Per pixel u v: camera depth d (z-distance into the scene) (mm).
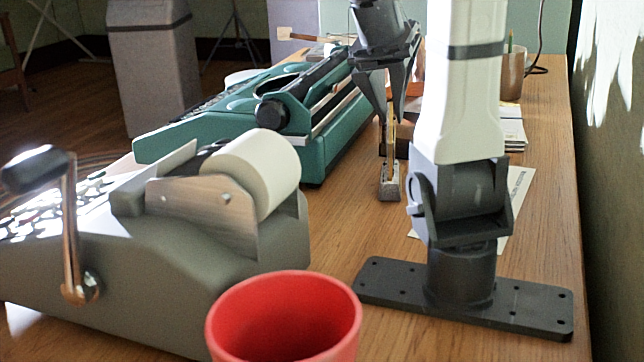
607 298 600
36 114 3757
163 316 475
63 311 534
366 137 965
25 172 379
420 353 494
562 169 811
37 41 4816
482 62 455
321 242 668
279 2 2854
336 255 641
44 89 4322
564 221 682
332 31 1656
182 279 446
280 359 466
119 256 467
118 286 484
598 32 979
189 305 456
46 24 4886
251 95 872
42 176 388
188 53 3175
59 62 5039
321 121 775
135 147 866
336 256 639
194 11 4789
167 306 468
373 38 706
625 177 573
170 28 2918
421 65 1074
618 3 766
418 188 508
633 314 468
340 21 1636
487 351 492
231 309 429
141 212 497
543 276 585
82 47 4854
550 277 583
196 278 441
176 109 3101
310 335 458
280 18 2883
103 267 482
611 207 639
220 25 4757
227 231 468
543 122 984
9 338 542
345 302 423
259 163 451
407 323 531
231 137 797
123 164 915
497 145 489
